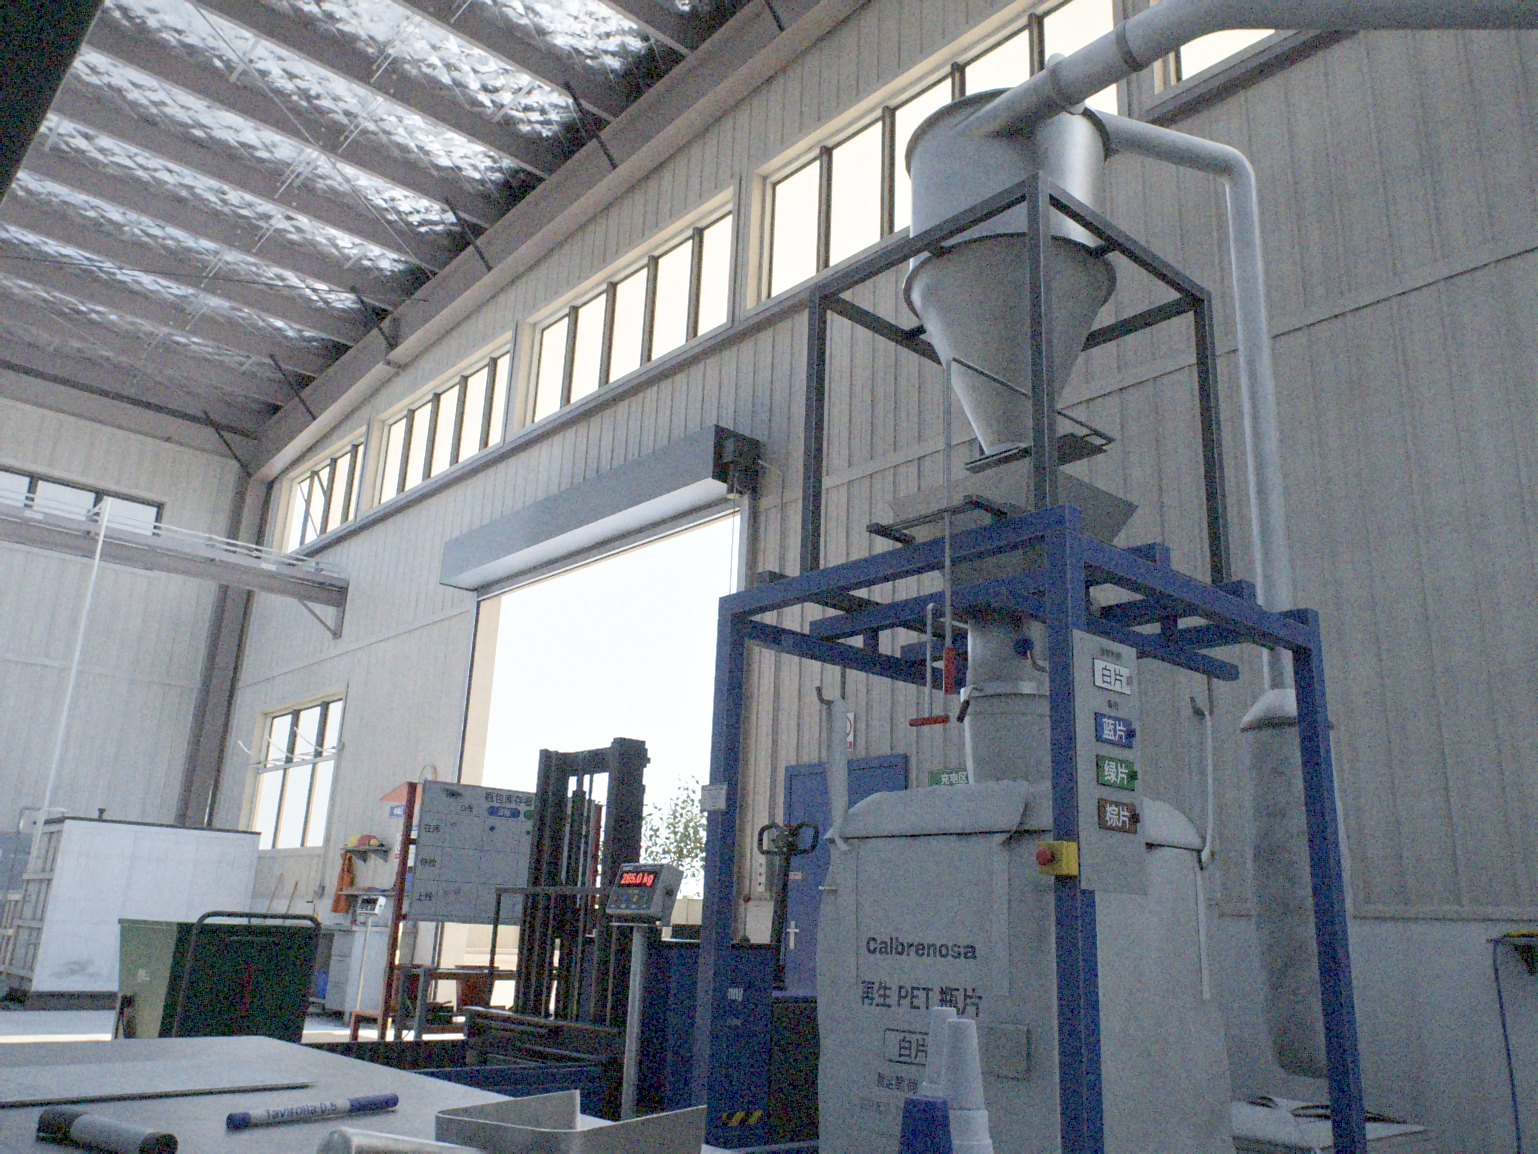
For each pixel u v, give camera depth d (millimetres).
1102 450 3973
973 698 3842
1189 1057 3400
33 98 401
